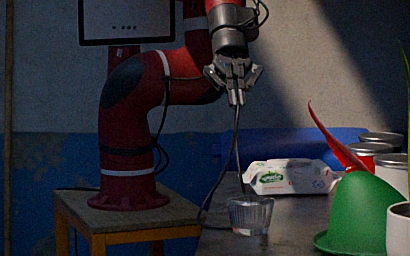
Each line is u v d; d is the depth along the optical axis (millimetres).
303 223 2081
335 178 2351
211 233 2010
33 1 3316
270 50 3297
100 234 2390
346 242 1843
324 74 3300
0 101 3383
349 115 3319
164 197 2627
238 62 2135
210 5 2193
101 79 3349
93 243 2388
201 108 3345
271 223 2084
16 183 3430
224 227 2041
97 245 2392
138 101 2480
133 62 2465
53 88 3364
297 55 3295
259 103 3331
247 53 2160
